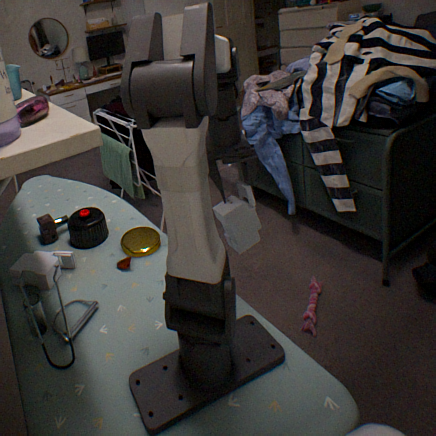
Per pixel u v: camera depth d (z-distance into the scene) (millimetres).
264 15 5880
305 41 3851
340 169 1542
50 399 441
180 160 357
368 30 1488
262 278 1640
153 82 343
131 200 2580
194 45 338
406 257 1606
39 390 454
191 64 332
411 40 1425
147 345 489
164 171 368
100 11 4211
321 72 1548
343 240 1785
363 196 1532
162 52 400
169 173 366
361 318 1357
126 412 410
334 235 1832
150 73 349
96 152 3713
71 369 475
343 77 1482
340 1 3490
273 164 1890
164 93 338
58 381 462
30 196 1025
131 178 1899
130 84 355
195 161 355
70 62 4130
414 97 1339
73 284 634
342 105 1450
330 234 1845
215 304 391
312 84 1573
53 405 433
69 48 4101
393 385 1117
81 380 457
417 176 1511
